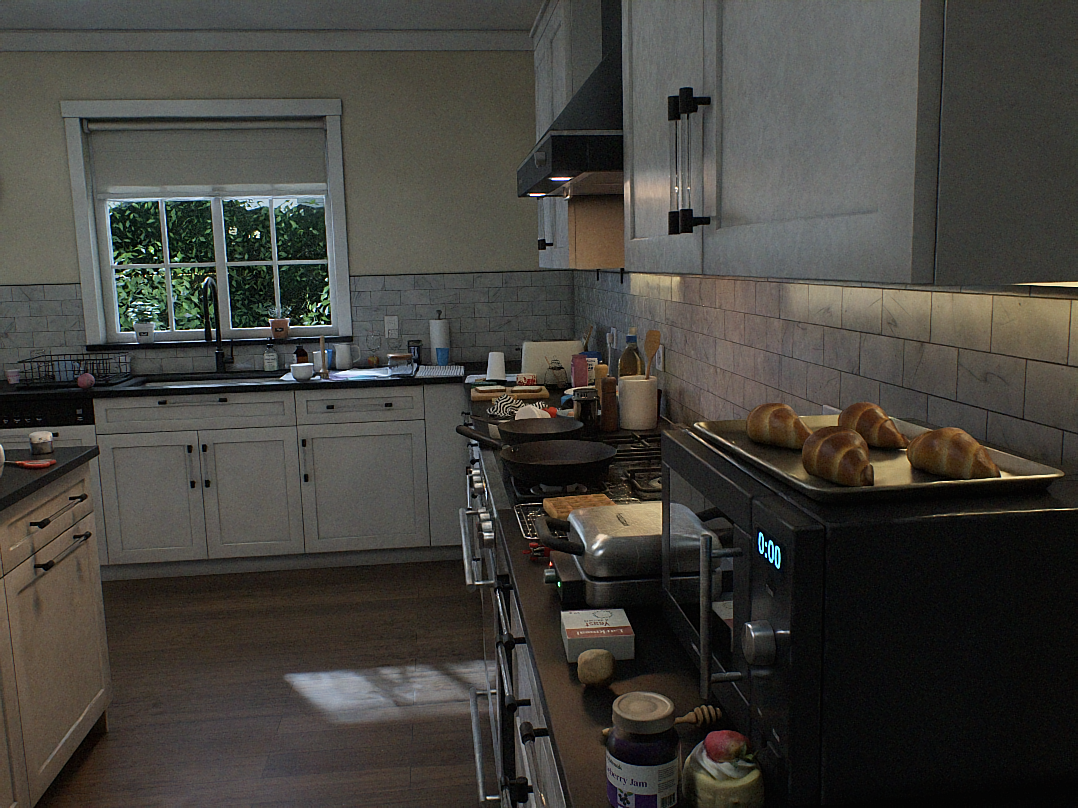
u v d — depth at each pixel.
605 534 1.396
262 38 4.564
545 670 1.208
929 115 0.755
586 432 2.799
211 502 4.296
